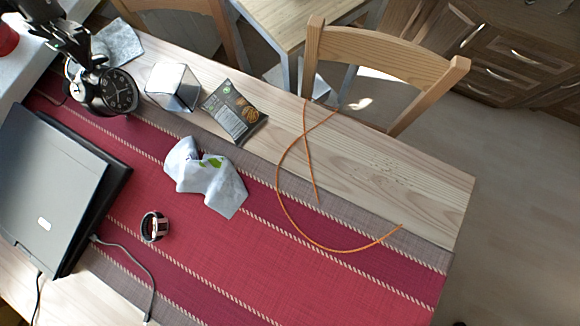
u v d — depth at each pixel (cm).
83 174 39.6
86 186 39.2
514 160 114.1
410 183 42.3
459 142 118.4
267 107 48.0
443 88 42.0
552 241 103.2
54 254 38.8
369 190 42.5
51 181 40.5
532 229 105.3
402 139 120.8
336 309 37.8
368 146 44.6
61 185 40.0
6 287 42.1
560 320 94.8
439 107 123.9
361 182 43.0
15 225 40.7
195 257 41.4
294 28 48.4
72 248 40.6
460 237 106.9
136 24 59.2
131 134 48.5
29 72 46.9
